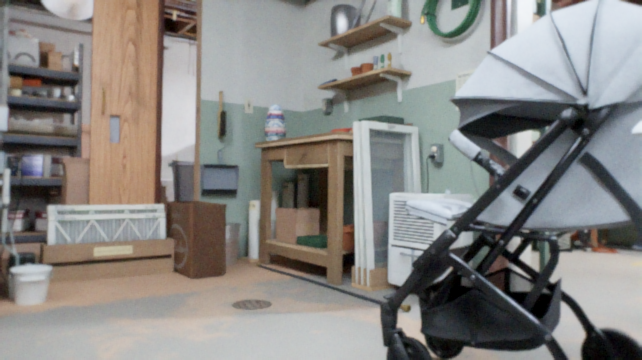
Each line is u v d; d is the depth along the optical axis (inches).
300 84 148.42
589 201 39.64
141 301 84.12
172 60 209.16
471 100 44.57
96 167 112.58
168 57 208.14
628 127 38.14
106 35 114.05
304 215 116.98
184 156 212.04
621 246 173.76
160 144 118.46
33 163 162.73
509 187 43.40
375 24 111.84
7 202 81.83
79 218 103.60
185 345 61.53
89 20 175.47
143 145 118.92
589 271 120.93
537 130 104.43
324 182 136.02
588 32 38.32
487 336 49.08
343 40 124.47
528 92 40.54
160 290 92.97
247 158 137.56
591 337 50.24
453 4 101.96
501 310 54.87
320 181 137.63
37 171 163.71
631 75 36.26
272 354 58.68
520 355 59.49
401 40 113.92
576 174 40.28
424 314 48.32
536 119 55.03
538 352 60.67
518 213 42.23
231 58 134.82
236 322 72.09
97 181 112.69
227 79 134.06
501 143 87.57
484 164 43.49
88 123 189.35
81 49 188.04
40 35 179.88
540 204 41.84
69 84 184.10
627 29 36.66
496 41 88.31
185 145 212.34
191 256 104.31
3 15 95.98
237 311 78.34
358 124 99.43
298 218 116.04
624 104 38.32
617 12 37.73
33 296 80.91
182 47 211.82
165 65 207.36
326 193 135.41
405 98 113.16
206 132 130.34
